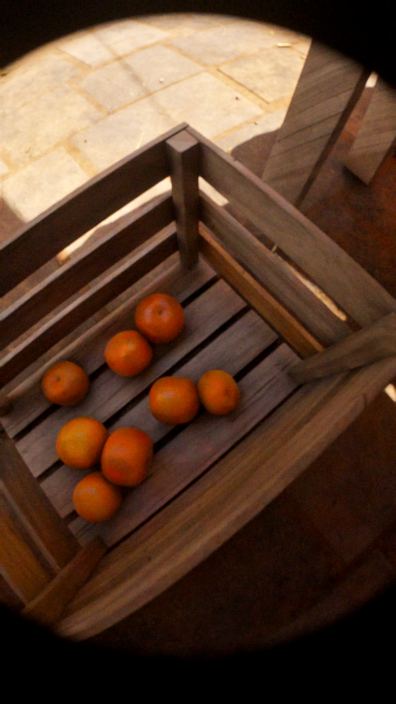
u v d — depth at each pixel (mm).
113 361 412
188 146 278
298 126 320
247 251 358
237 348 473
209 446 434
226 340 477
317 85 269
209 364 468
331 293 279
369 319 256
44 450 442
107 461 367
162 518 339
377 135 449
